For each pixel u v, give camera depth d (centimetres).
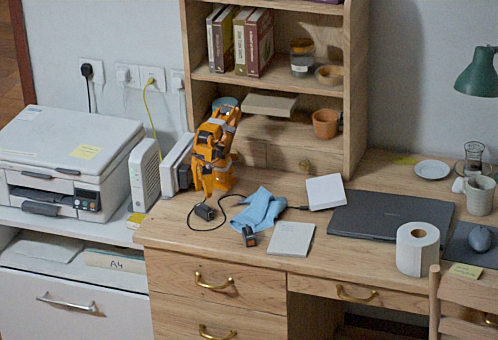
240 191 324.5
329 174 327.9
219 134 311.1
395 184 324.4
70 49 362.7
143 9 345.5
